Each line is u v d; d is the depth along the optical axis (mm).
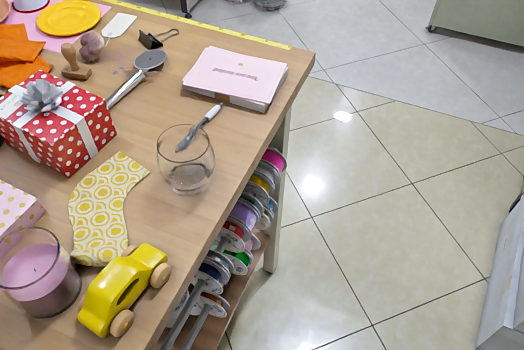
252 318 1476
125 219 648
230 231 877
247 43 910
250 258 1013
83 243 616
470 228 1697
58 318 557
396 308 1501
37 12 971
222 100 803
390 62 2311
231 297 1247
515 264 1362
